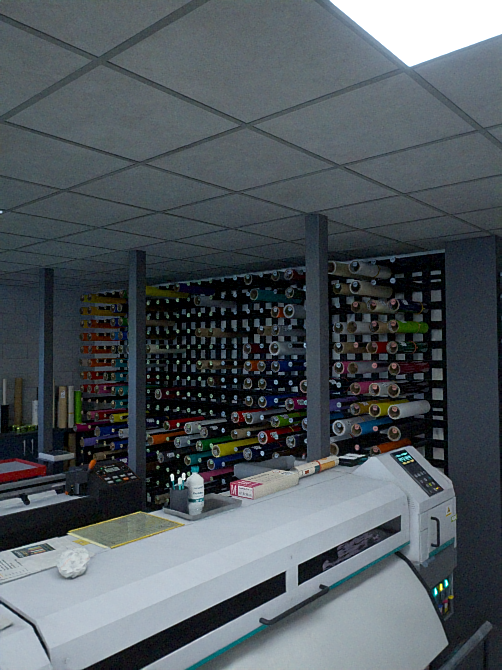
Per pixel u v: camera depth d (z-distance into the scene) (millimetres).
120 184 2682
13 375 6793
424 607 2330
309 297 3312
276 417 4761
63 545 1696
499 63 1561
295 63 1557
